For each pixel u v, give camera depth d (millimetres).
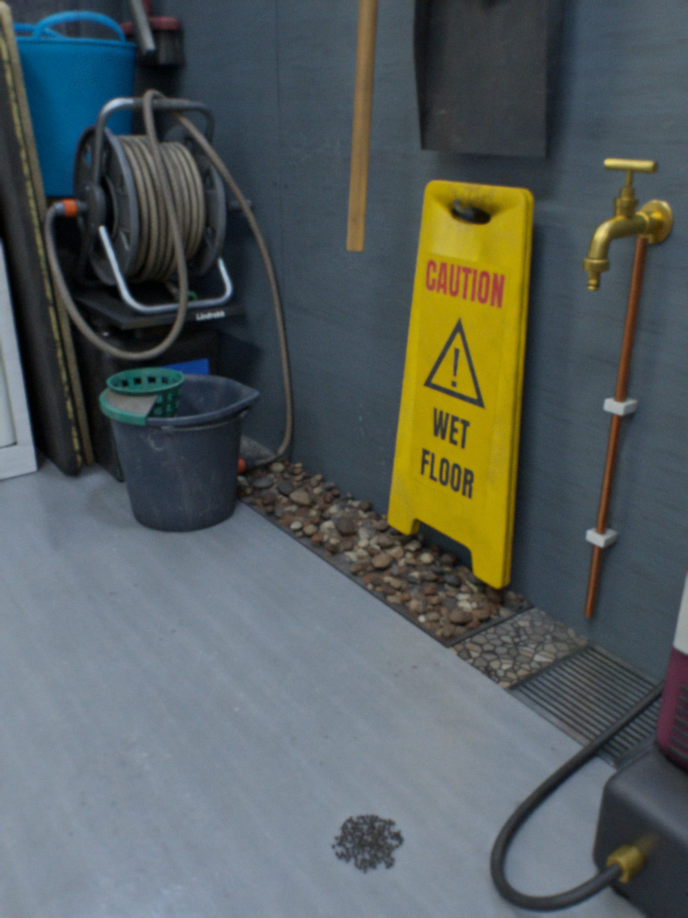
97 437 1927
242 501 1803
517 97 1150
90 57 1795
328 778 1063
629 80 1060
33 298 1719
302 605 1432
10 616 1397
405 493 1518
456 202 1227
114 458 1874
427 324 1378
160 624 1378
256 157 1813
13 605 1428
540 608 1420
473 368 1311
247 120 1808
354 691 1222
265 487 1832
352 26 1461
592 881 823
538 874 932
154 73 2108
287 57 1637
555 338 1255
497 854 928
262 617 1398
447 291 1324
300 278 1784
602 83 1092
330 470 1868
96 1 2126
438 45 1247
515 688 1224
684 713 836
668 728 862
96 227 1744
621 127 1084
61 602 1438
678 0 985
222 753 1104
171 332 1749
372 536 1642
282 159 1734
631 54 1049
